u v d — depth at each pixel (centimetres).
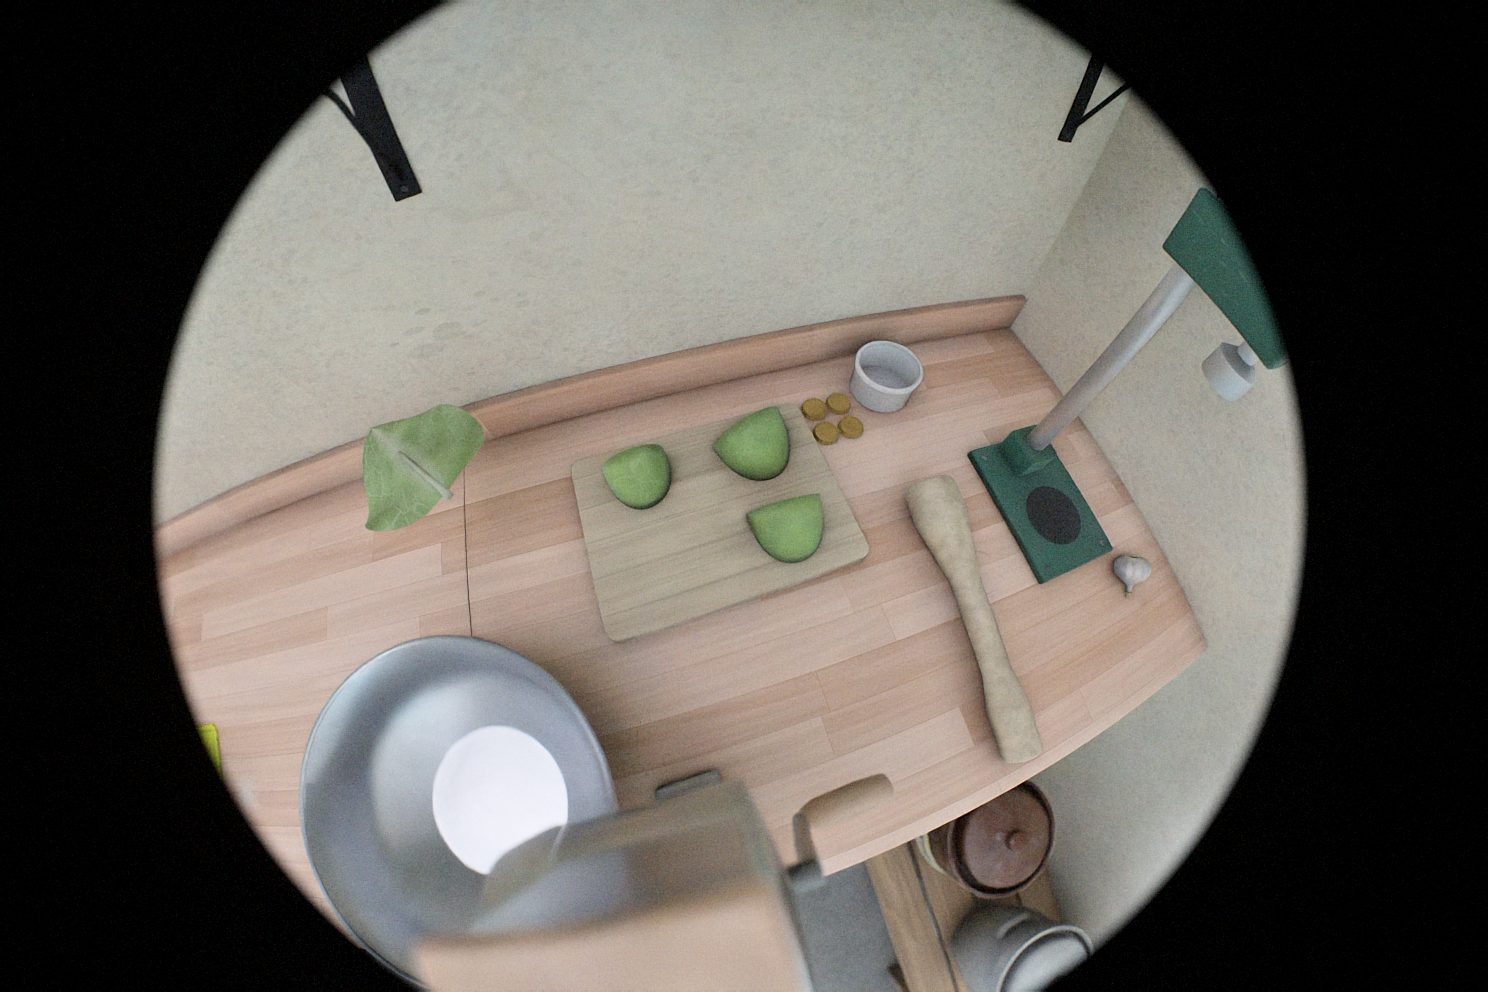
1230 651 38.9
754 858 16.7
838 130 34.2
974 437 55.4
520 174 30.4
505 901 15.8
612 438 54.6
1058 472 51.8
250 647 40.8
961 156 38.6
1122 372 48.8
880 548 48.4
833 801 30.5
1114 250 43.8
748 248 43.5
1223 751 38.9
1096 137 37.2
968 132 36.1
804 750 39.2
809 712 40.7
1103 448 55.1
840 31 26.2
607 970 7.6
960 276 54.9
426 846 32.7
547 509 50.1
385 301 35.1
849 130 34.4
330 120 20.3
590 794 35.0
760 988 7.5
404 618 43.9
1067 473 51.8
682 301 47.2
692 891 10.7
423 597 45.0
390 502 34.6
